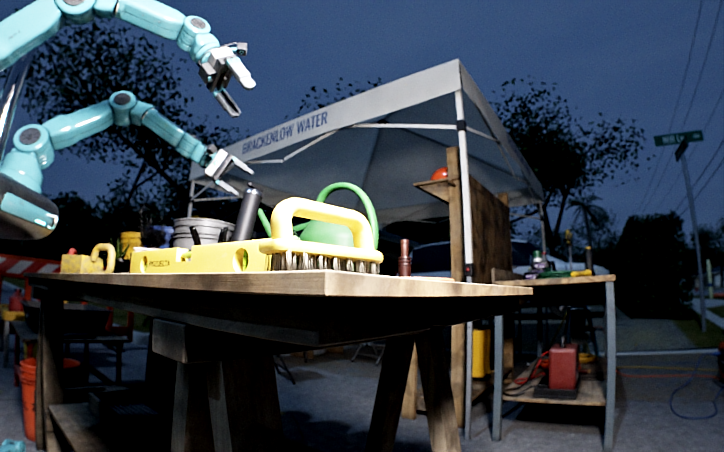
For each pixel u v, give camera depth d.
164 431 0.919
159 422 0.955
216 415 0.387
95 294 0.603
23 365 1.276
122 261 1.245
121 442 0.889
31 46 0.595
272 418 0.422
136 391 1.253
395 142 4.578
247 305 0.318
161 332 0.402
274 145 3.008
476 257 2.316
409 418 2.139
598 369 2.167
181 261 0.577
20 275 3.083
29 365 1.400
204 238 1.229
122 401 1.196
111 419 0.955
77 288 0.698
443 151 4.521
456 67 2.117
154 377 1.636
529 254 6.821
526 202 4.672
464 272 2.116
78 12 0.603
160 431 0.932
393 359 0.862
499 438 1.692
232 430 0.373
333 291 0.241
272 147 3.020
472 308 0.545
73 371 1.422
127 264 1.267
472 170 4.660
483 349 2.581
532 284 1.745
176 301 0.398
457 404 1.984
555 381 1.724
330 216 0.405
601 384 1.785
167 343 0.390
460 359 2.030
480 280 2.346
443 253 7.868
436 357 0.823
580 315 2.913
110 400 1.158
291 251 0.351
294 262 0.354
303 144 4.258
